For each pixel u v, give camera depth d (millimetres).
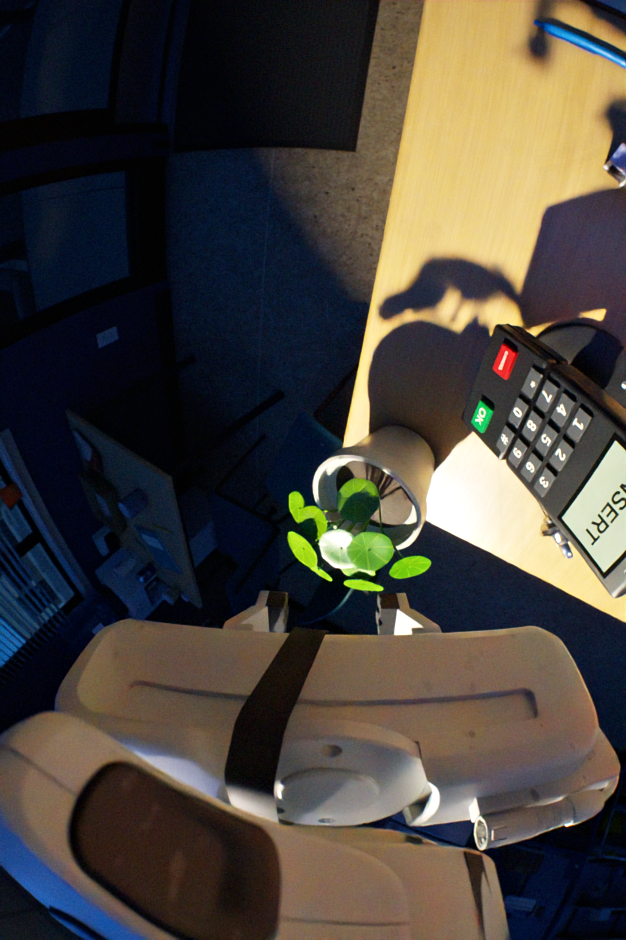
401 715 112
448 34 140
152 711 109
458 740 97
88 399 1616
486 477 377
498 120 179
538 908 1151
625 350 230
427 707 115
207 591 2757
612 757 87
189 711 112
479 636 146
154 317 1737
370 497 290
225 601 2721
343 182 1044
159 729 90
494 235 242
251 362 1741
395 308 326
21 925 462
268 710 97
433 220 259
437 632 162
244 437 2082
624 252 192
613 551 169
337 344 1458
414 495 324
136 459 1278
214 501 1712
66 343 1365
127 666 125
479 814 81
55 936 548
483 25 121
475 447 365
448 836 1637
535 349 201
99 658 123
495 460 360
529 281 250
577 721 95
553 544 373
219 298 1608
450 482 405
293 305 1448
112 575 2050
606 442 167
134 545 1872
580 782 82
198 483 2638
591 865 1605
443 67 165
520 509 374
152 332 1776
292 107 910
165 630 149
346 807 97
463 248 262
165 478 1232
